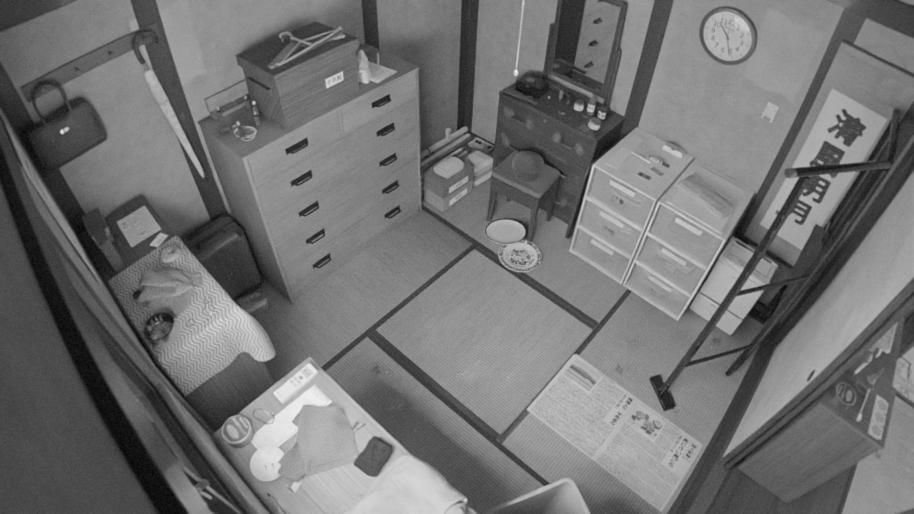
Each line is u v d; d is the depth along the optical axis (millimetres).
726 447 2304
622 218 2700
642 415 2429
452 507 1429
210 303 1753
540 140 3042
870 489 2093
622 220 2854
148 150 2106
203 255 2429
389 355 2640
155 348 1618
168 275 1784
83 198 1957
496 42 3268
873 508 2027
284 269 2627
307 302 2848
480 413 2440
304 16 2359
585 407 2460
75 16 1531
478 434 2367
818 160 2190
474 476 2230
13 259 443
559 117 2871
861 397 1675
